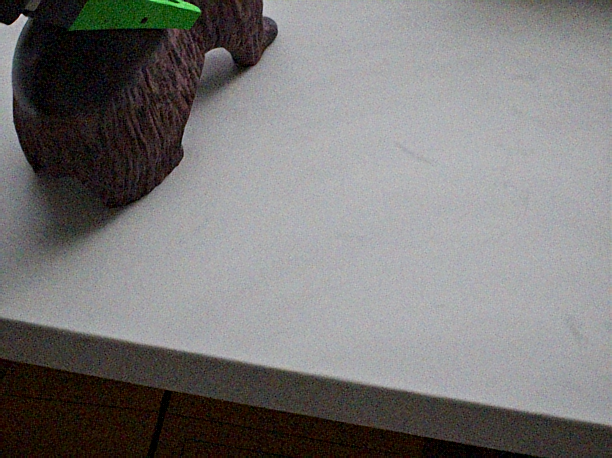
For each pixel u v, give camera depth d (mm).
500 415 579
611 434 572
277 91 675
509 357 589
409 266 616
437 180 642
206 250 625
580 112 661
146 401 1308
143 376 626
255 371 594
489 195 636
